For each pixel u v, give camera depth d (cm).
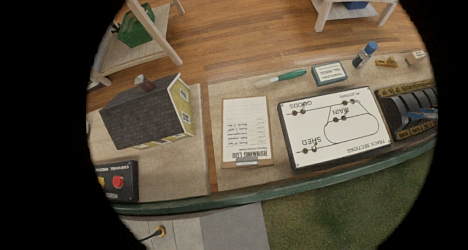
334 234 21.1
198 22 151.5
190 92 35.2
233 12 153.8
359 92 30.0
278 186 24.8
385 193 22.5
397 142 29.8
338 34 139.8
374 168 22.8
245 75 36.0
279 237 21.4
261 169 29.4
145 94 23.2
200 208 22.0
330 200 22.8
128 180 27.3
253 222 21.5
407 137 28.8
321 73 33.4
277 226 21.9
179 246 17.6
